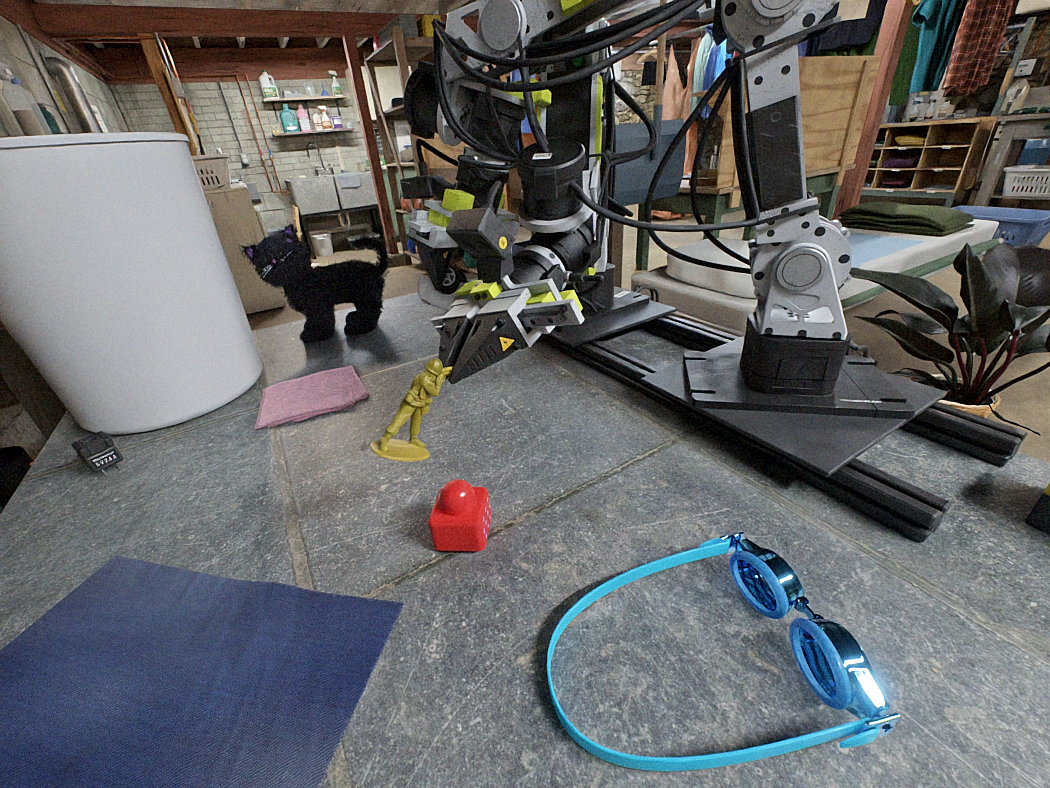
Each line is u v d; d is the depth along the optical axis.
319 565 0.394
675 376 0.562
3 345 0.832
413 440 0.379
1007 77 4.133
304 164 5.370
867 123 2.577
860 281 1.690
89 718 0.297
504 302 0.381
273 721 0.286
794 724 0.262
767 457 0.461
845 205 2.796
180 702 0.301
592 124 0.496
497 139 0.493
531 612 0.338
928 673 0.280
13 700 0.312
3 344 0.831
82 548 0.437
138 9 3.075
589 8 0.416
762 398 0.484
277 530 0.436
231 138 4.945
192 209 0.591
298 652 0.325
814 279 0.426
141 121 4.548
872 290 1.726
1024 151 5.244
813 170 2.428
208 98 4.729
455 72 0.463
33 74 2.501
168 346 0.585
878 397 0.467
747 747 0.255
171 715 0.294
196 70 4.599
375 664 0.312
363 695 0.296
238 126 4.940
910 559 0.350
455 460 0.509
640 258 2.755
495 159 0.503
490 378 0.678
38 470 0.564
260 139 5.078
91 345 0.543
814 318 0.472
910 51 3.498
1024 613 0.307
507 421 0.571
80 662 0.332
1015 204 4.692
